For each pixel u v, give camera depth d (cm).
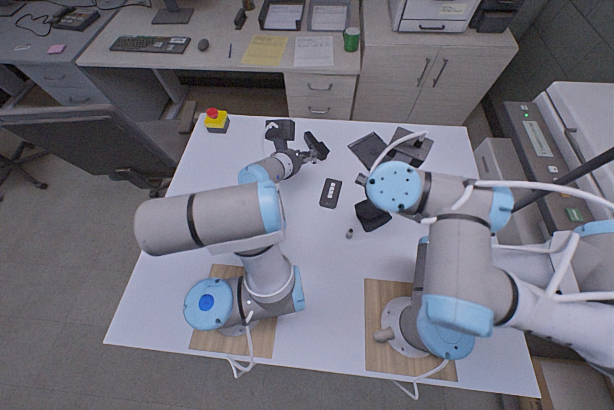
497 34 130.4
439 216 28.2
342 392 120.8
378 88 152.0
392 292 61.8
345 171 81.2
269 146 87.2
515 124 86.3
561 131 80.7
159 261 68.5
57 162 195.0
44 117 84.6
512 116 88.2
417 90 150.9
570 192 23.8
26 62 138.9
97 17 156.2
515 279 24.1
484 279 23.3
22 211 174.5
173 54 136.5
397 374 53.8
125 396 122.4
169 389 123.3
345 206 75.1
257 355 56.2
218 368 126.9
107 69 160.0
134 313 62.3
